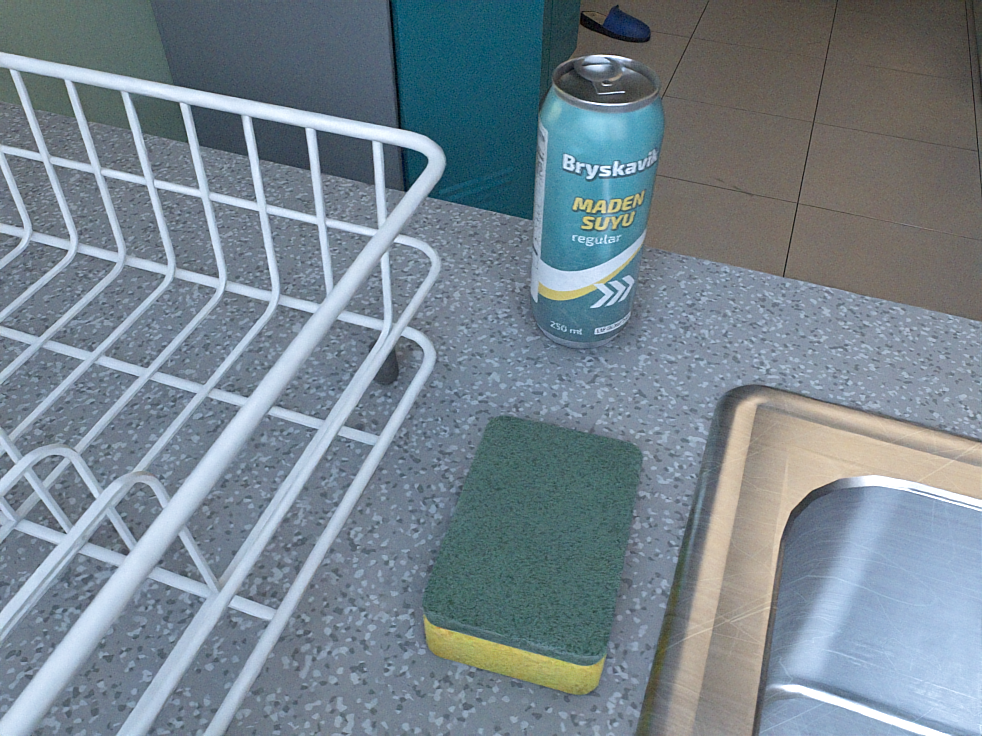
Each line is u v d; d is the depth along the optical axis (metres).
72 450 0.251
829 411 0.377
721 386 0.394
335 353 0.408
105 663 0.294
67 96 1.369
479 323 0.424
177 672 0.216
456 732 0.278
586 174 0.333
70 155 0.537
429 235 0.478
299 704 0.285
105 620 0.174
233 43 1.479
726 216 2.060
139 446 0.365
